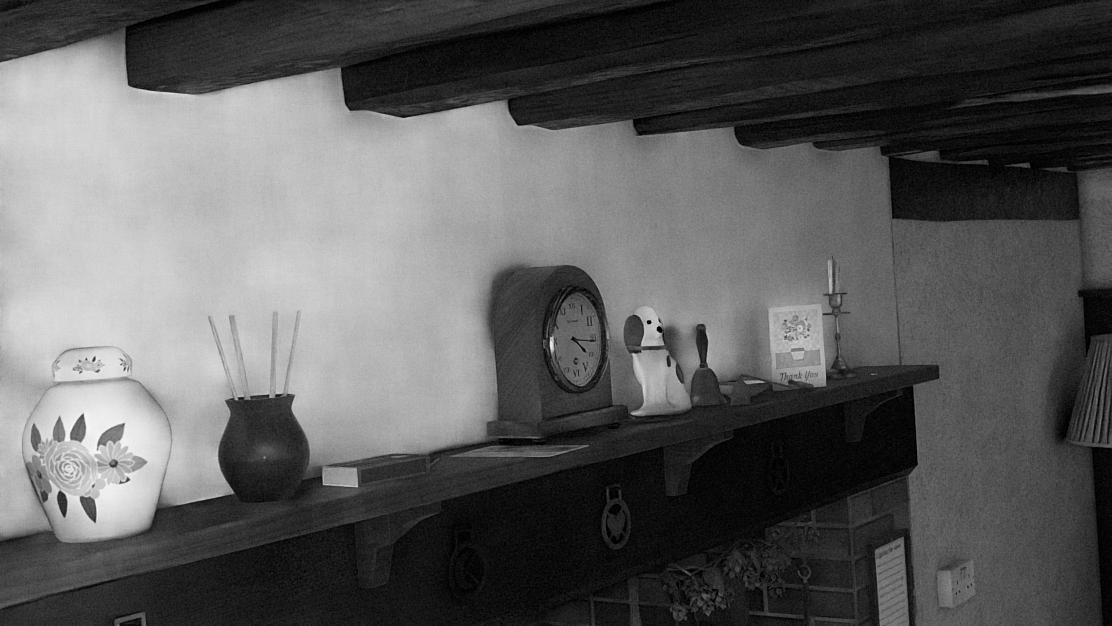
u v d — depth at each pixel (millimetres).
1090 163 4055
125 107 1588
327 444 1813
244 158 1723
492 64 1716
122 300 1573
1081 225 4448
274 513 1509
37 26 1193
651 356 2268
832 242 3024
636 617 3300
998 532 3738
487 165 2099
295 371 1775
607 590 3402
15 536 1455
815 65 1855
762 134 2668
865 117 2542
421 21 1346
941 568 3408
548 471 1897
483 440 2063
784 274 2841
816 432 2862
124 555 1354
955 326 3559
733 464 2585
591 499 2223
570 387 2029
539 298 2001
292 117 1790
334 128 1848
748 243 2727
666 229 2491
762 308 2760
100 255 1552
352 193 1870
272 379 1651
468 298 2050
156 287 1610
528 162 2179
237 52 1486
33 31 1209
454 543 1958
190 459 1638
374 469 1686
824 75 1855
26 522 1466
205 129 1677
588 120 2144
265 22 1457
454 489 1742
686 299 2535
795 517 3109
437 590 1928
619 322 2360
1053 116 2686
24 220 1480
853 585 3044
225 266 1692
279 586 1700
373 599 1827
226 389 1685
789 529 2869
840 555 3054
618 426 2135
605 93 2046
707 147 2618
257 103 1744
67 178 1523
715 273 2621
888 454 3137
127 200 1584
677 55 1586
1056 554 4113
